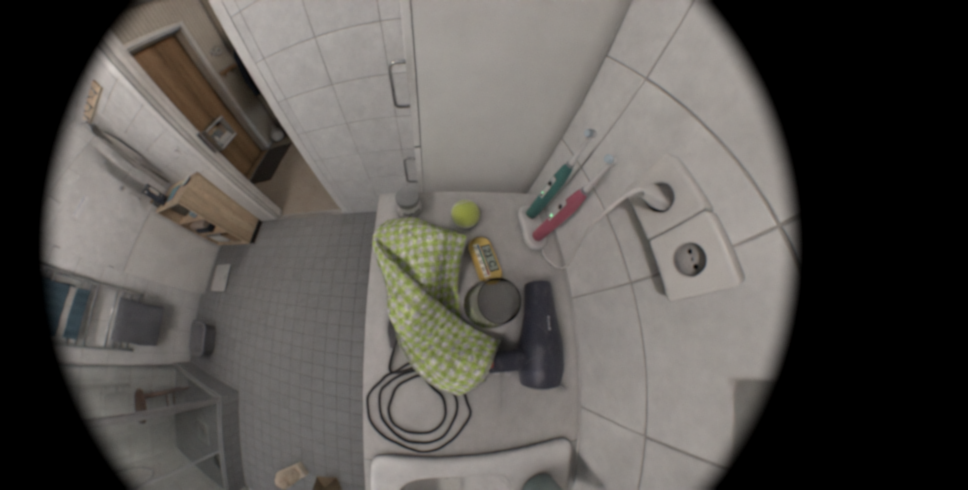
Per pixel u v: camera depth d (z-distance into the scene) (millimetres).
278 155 2034
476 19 148
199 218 918
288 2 230
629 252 190
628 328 177
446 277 334
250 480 525
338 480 644
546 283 295
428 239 313
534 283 305
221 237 1282
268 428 776
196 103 947
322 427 823
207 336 969
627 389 146
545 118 287
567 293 335
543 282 297
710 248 61
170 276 855
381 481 190
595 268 265
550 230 320
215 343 1033
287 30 314
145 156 479
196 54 641
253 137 1919
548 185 300
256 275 1304
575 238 324
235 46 287
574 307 317
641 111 125
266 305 1190
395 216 438
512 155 395
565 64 179
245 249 1426
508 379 279
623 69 123
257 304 1194
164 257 807
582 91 212
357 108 670
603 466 117
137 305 521
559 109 261
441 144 382
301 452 721
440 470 200
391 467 205
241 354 1013
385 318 343
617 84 145
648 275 154
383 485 186
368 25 361
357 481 650
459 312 337
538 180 455
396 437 243
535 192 478
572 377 261
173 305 895
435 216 432
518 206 434
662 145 111
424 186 522
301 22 304
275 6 226
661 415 79
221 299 1213
